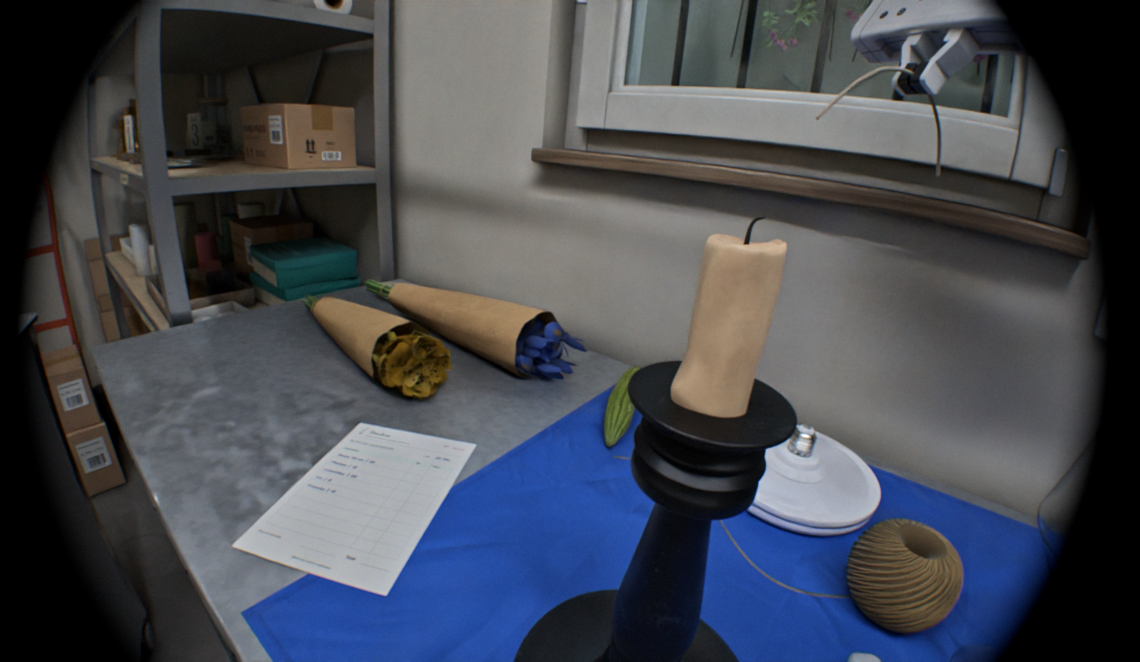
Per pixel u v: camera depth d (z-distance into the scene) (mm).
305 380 642
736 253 167
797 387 641
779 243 177
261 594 334
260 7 738
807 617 356
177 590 1143
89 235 1579
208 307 1003
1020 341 465
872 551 344
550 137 811
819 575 397
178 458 462
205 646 1015
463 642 321
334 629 317
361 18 888
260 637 301
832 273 578
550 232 838
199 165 919
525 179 842
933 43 308
